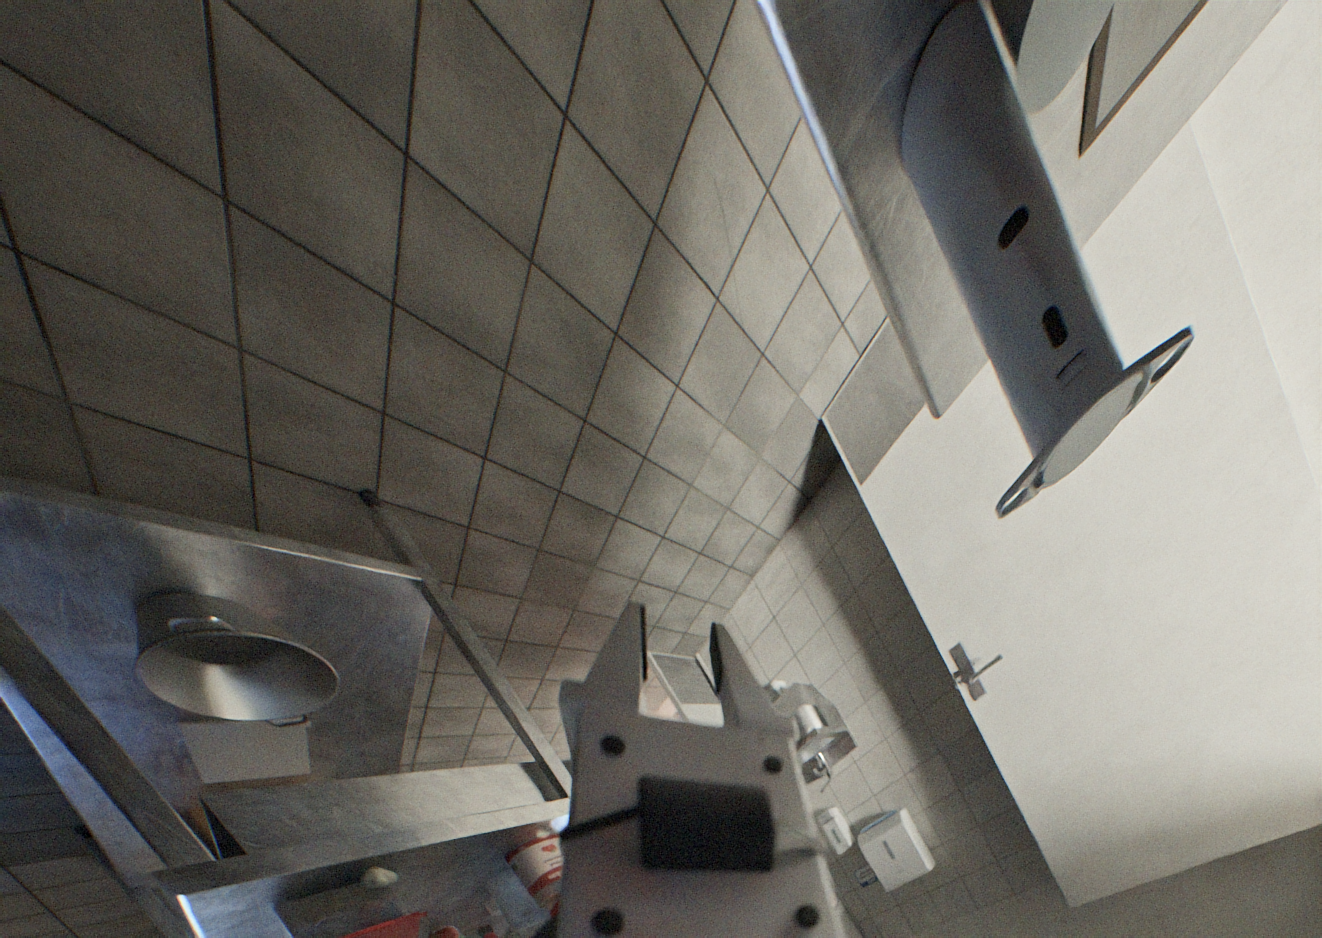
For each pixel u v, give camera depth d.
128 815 0.598
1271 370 1.020
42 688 0.582
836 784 2.255
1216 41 0.367
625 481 1.305
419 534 1.137
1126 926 1.898
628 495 1.348
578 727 0.108
